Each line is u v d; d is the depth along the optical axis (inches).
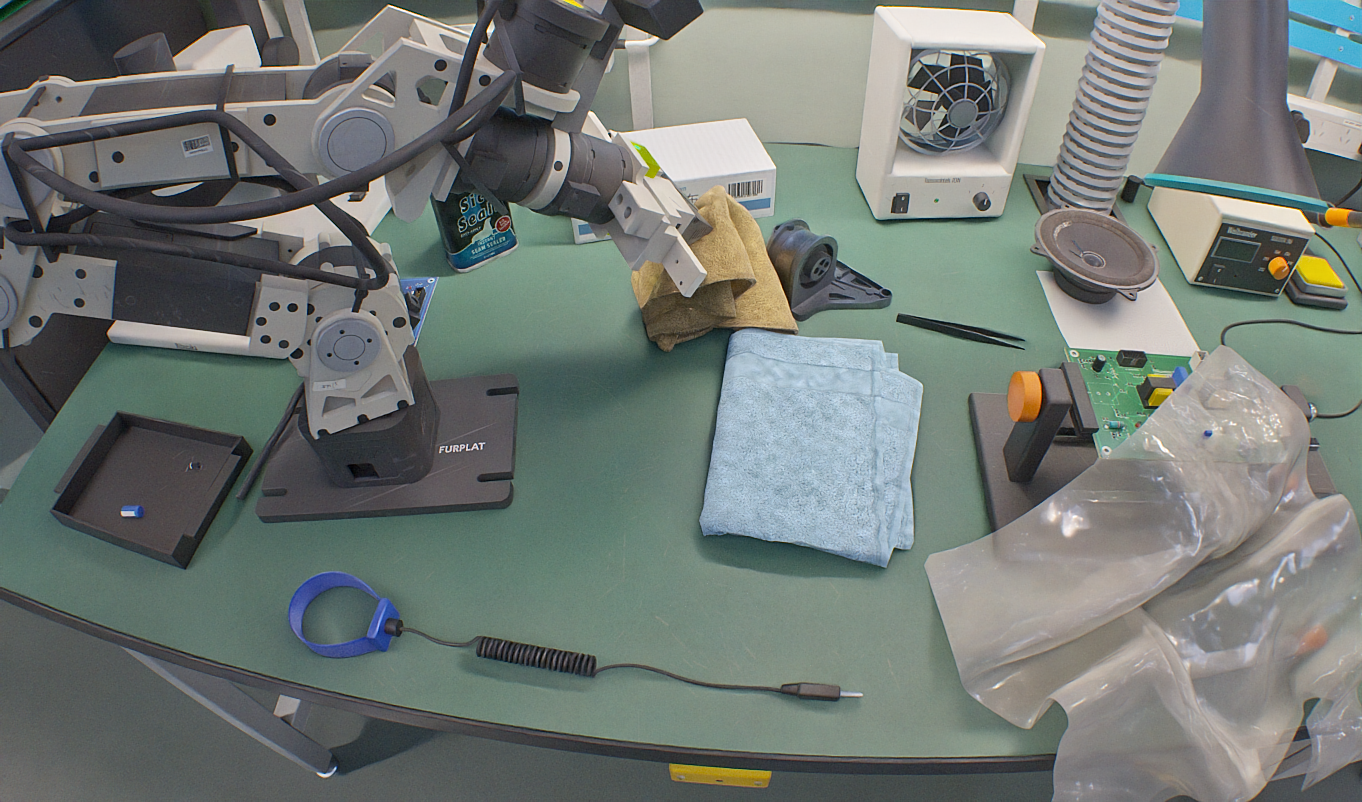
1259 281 25.80
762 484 20.18
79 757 39.19
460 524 20.21
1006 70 25.91
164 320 14.23
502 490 20.53
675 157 29.09
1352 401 22.28
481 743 43.11
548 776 41.73
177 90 12.65
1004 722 15.85
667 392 23.54
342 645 16.77
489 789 41.02
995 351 24.50
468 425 22.21
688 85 35.49
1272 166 16.04
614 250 28.75
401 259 28.89
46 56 21.73
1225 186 16.52
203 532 19.72
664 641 17.78
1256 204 24.60
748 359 23.17
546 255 28.67
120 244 12.30
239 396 23.79
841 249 28.53
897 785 40.72
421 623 18.07
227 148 12.48
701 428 22.49
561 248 28.95
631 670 17.25
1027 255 28.27
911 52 25.80
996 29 24.66
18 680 42.55
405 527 20.13
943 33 24.05
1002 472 20.15
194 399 23.73
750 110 36.20
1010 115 26.90
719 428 21.59
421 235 30.01
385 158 11.15
